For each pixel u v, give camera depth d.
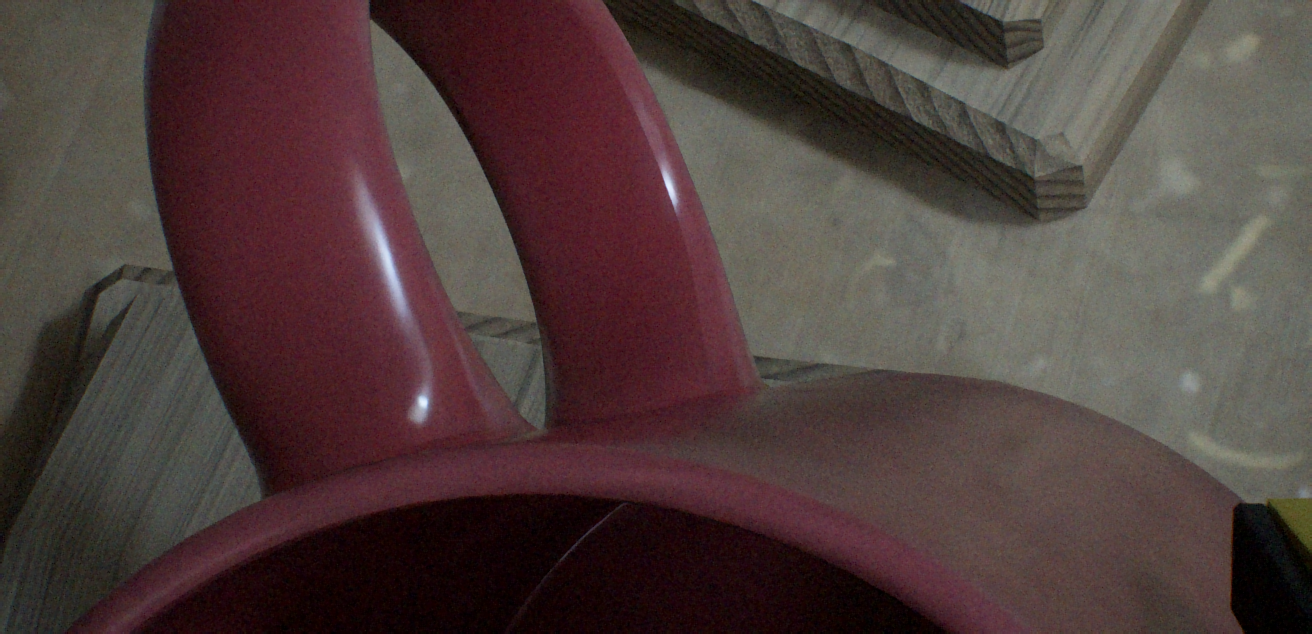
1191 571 0.241
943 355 0.436
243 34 0.220
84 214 0.458
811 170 0.447
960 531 0.206
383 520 0.215
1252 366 0.430
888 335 0.438
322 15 0.219
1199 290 0.435
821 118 0.450
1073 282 0.437
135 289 0.433
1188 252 0.437
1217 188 0.439
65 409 0.409
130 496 0.395
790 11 0.435
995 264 0.439
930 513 0.207
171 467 0.398
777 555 0.291
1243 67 0.445
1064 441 0.261
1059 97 0.427
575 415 0.273
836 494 0.200
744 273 0.443
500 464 0.199
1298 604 0.198
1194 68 0.445
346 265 0.214
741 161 0.449
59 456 0.400
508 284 0.447
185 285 0.218
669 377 0.271
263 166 0.216
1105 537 0.231
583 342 0.277
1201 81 0.445
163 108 0.221
